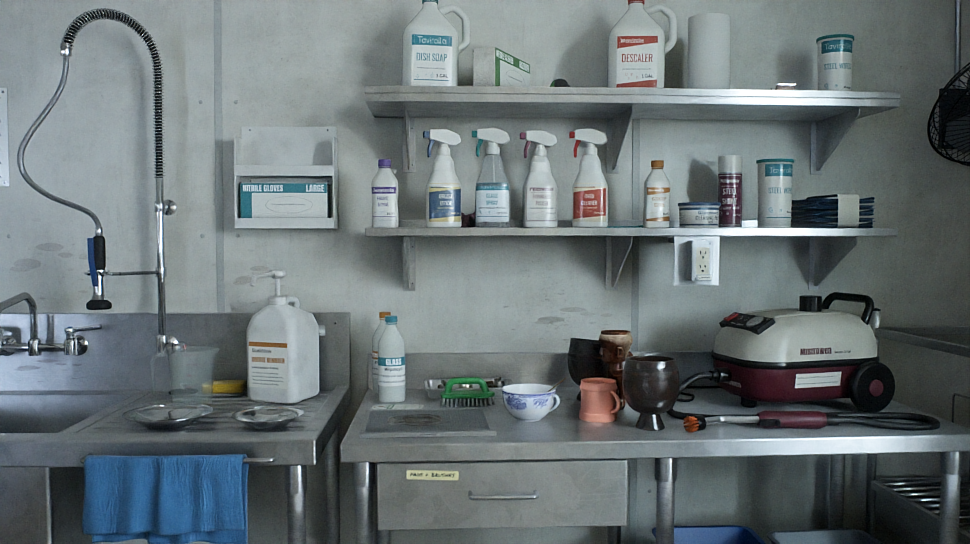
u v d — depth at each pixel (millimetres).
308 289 2348
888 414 1933
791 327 1994
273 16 2309
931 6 2403
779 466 2443
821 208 2190
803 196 2409
